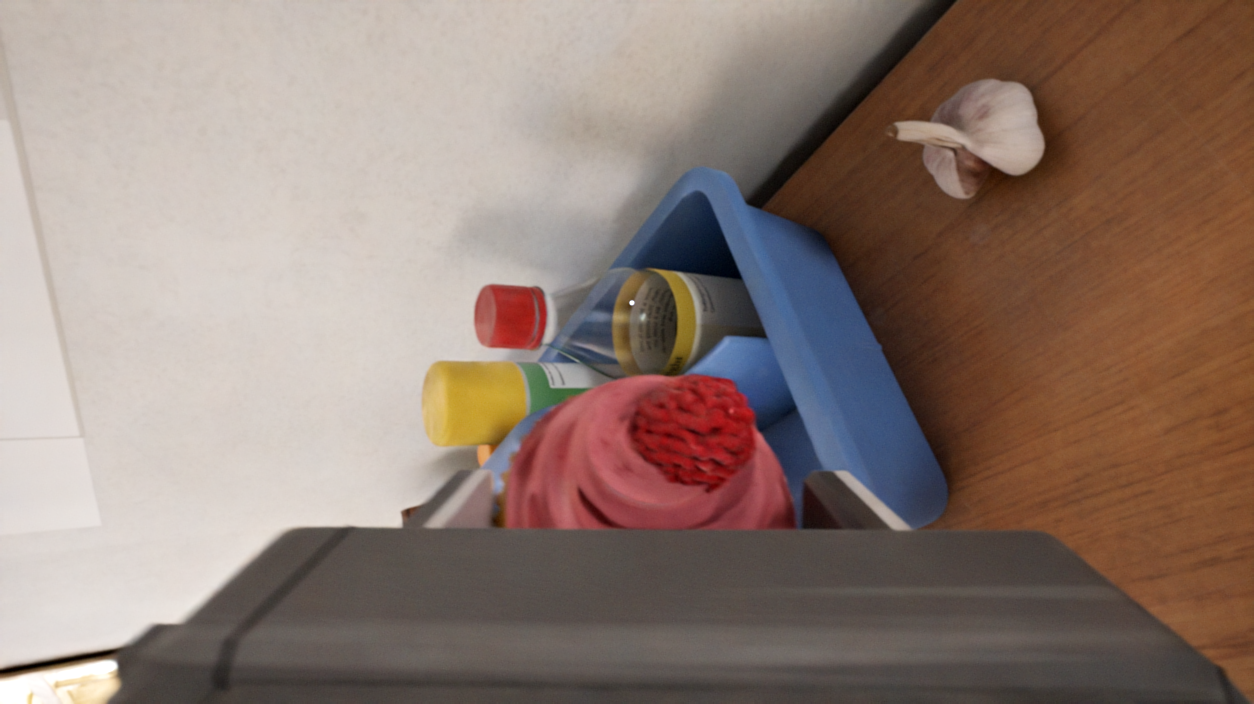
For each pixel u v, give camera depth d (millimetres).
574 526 119
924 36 387
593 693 56
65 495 629
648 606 63
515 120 387
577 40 352
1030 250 336
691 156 455
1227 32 274
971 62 363
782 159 484
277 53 314
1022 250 339
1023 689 55
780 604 63
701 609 63
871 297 413
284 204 395
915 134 323
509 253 494
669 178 469
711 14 360
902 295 395
